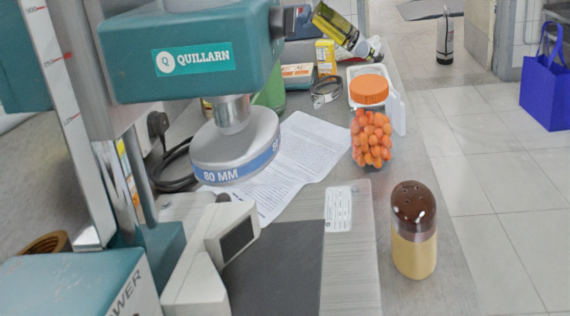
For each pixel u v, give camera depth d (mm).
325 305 357
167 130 710
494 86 2574
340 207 480
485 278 1230
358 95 544
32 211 448
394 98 662
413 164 582
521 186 1620
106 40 256
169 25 252
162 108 697
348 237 432
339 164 602
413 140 645
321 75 947
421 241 378
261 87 269
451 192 1630
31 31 241
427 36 3826
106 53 259
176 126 787
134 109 319
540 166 1732
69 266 284
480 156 1850
